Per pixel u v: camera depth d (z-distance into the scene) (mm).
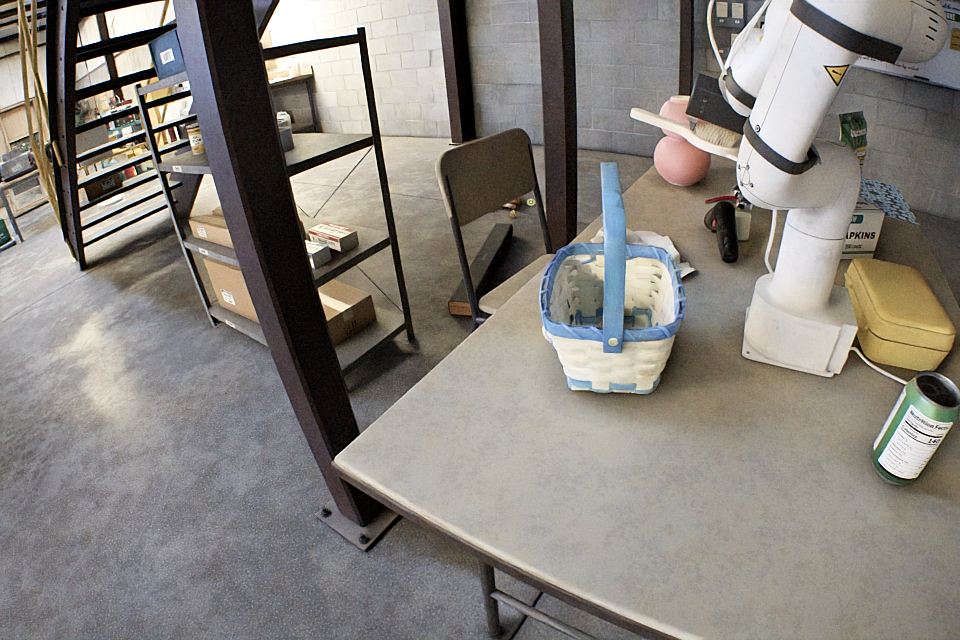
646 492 423
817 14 284
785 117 362
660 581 343
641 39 3518
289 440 1524
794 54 325
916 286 532
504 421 526
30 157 4397
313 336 920
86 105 11982
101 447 1505
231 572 1095
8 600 909
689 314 664
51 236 4231
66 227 3018
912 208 2798
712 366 563
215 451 1489
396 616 994
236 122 669
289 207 799
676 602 324
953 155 2404
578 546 384
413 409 555
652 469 445
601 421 510
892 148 2713
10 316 2600
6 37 9772
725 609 309
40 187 4371
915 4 250
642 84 3722
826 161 413
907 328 469
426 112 5178
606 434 493
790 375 528
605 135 4165
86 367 1976
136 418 1645
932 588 260
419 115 5254
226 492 1336
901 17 254
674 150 1080
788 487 395
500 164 1293
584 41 3805
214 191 4493
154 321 2303
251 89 672
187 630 936
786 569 324
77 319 2428
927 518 318
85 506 1261
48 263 3443
